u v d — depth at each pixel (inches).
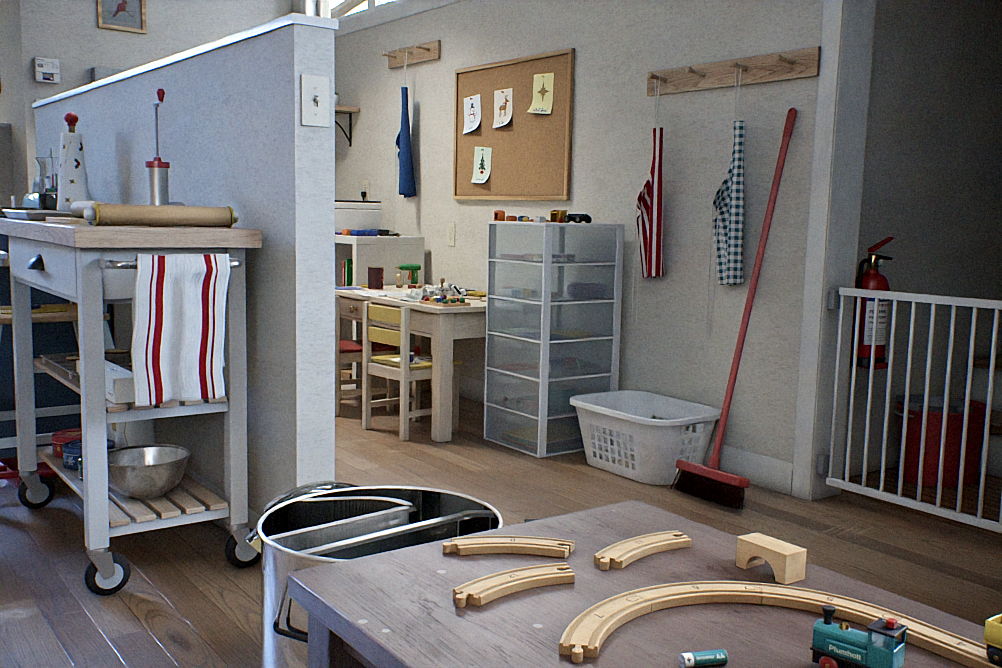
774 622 44.02
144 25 225.01
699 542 54.46
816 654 39.56
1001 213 154.87
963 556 107.61
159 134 121.47
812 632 43.09
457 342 192.78
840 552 107.65
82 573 96.60
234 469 96.35
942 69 140.87
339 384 170.39
